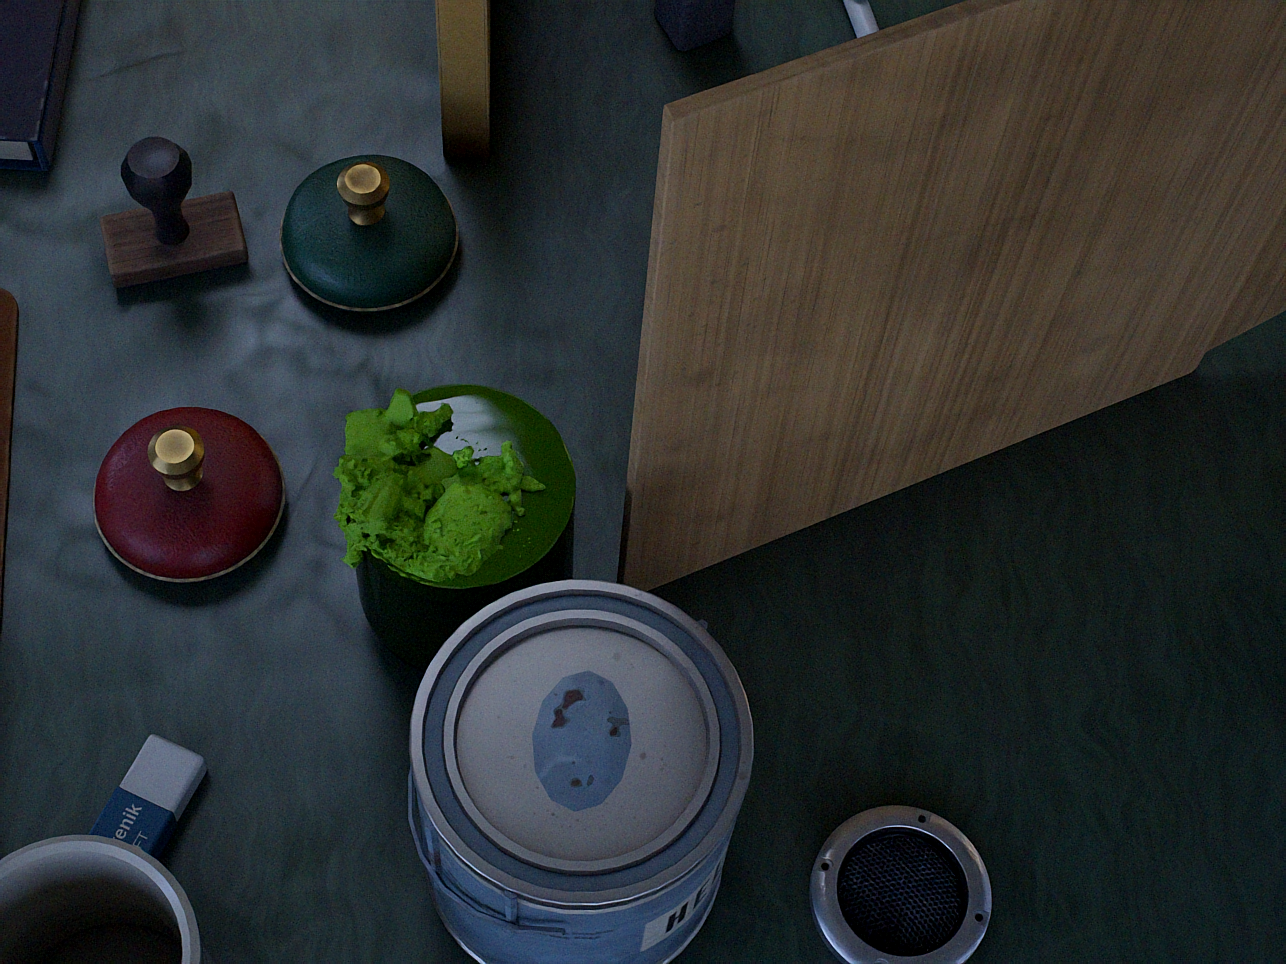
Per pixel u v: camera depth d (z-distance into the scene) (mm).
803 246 657
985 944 788
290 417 873
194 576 828
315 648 828
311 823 797
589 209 926
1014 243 720
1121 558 862
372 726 815
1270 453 887
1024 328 785
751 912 790
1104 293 790
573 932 698
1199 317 852
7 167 919
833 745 821
